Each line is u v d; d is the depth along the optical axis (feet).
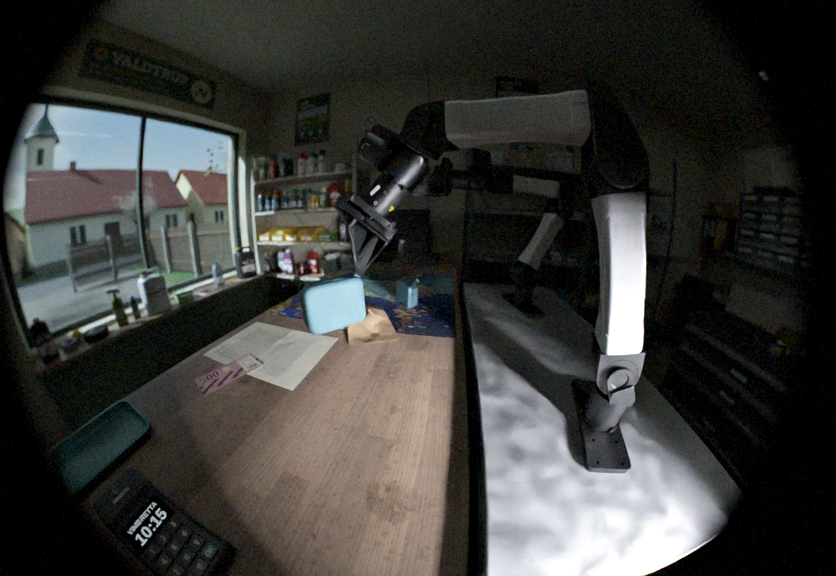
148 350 2.966
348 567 0.352
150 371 2.923
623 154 0.513
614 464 0.527
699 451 0.355
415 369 1.492
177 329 3.780
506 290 2.928
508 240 6.435
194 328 4.269
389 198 1.073
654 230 4.196
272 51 4.102
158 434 0.619
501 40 3.938
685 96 2.820
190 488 0.454
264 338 1.754
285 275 6.894
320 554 0.382
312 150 6.883
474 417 3.708
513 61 4.738
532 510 0.482
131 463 0.393
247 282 6.061
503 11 2.912
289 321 2.107
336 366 1.490
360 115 6.326
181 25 1.956
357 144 5.519
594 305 5.110
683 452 0.408
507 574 0.279
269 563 0.301
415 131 0.899
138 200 3.257
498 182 1.937
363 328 1.969
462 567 0.353
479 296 2.714
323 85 6.238
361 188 6.903
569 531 0.358
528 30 3.325
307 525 0.481
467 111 0.815
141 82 2.155
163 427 0.673
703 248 4.639
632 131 0.472
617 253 0.643
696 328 1.686
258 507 0.499
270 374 1.321
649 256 5.438
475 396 1.290
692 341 1.760
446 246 6.843
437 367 1.512
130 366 2.475
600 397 0.746
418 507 0.598
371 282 3.453
